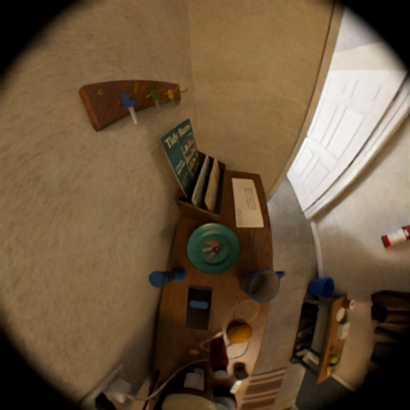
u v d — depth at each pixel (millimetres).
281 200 1353
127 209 147
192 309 190
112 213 115
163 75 114
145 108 126
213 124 480
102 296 62
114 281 96
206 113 428
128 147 125
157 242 254
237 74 219
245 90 283
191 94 304
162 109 176
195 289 228
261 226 335
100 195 91
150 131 167
